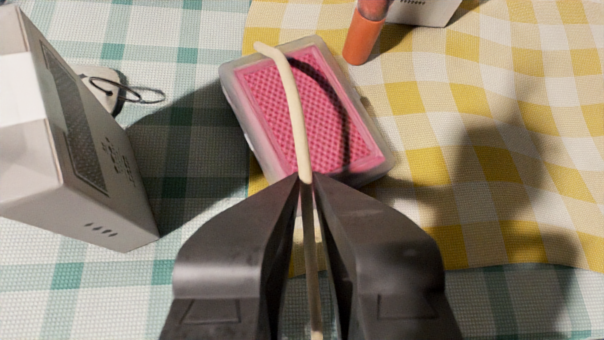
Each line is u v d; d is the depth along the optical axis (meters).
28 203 0.090
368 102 0.221
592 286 0.196
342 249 0.086
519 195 0.209
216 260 0.071
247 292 0.071
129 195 0.147
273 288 0.106
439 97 0.230
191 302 0.071
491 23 0.261
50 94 0.104
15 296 0.157
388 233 0.079
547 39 0.263
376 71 0.231
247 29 0.229
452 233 0.195
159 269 0.169
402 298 0.071
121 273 0.166
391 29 0.246
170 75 0.209
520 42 0.258
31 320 0.154
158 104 0.201
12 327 0.153
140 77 0.206
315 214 0.189
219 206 0.184
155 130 0.195
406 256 0.071
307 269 0.150
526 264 0.195
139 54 0.212
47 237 0.168
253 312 0.069
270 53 0.170
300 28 0.235
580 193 0.217
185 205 0.182
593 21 0.278
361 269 0.070
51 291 0.160
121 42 0.213
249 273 0.070
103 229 0.129
